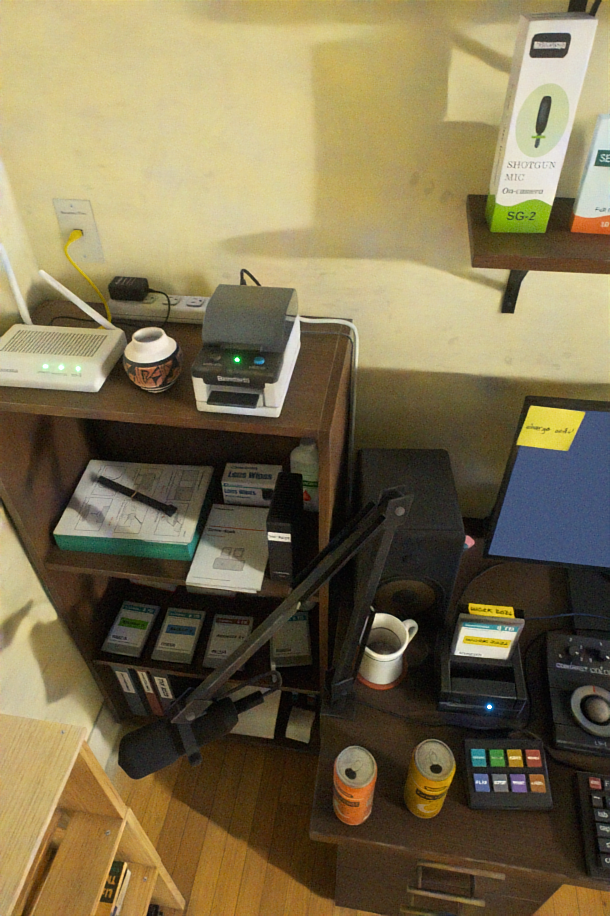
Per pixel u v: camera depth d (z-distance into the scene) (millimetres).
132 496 1272
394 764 973
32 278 1170
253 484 1298
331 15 827
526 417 885
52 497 1244
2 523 1149
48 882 941
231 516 1312
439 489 1048
